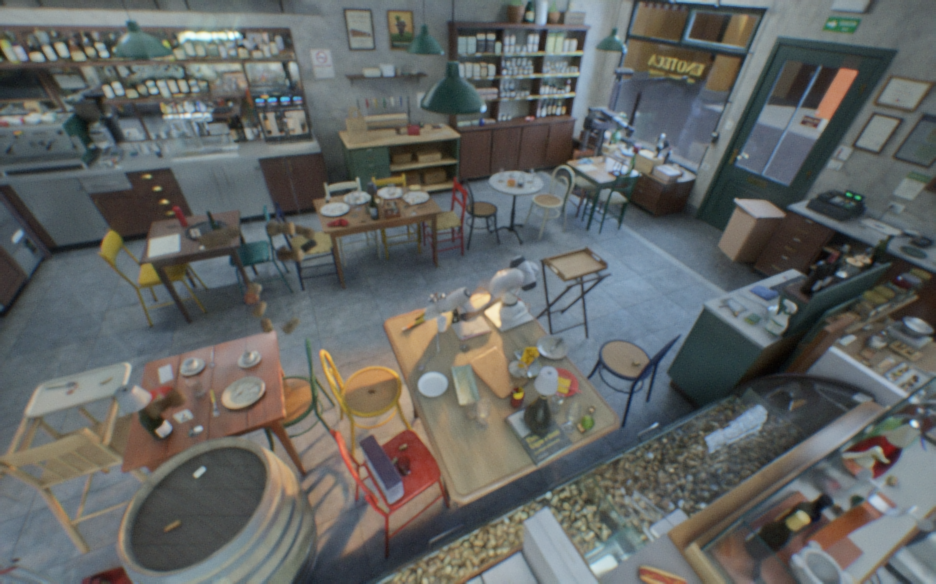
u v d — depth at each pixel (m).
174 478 1.678
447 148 6.048
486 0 5.260
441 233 4.790
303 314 3.752
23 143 3.876
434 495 2.488
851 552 1.252
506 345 2.535
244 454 1.776
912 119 3.560
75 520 2.057
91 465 1.987
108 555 2.153
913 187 3.656
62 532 2.229
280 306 3.826
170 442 1.910
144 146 4.415
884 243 2.502
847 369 1.957
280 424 2.152
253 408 2.081
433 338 2.553
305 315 3.743
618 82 5.338
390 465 1.964
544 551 1.057
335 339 3.514
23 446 1.867
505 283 2.107
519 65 5.835
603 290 4.284
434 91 1.829
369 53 5.024
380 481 1.959
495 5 5.347
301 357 3.331
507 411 2.142
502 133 6.114
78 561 2.126
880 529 1.332
